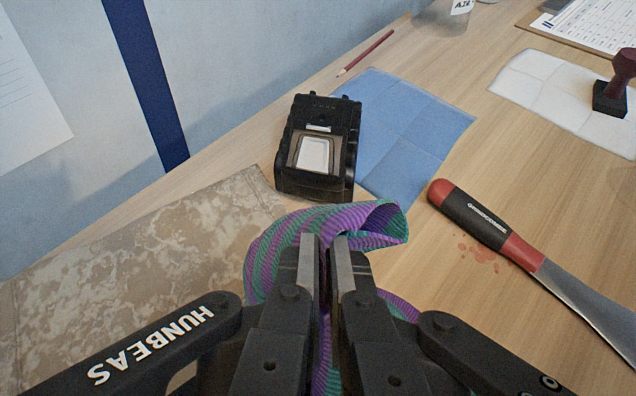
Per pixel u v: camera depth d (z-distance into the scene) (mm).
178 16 426
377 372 70
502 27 579
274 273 169
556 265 295
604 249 308
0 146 351
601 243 312
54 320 293
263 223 345
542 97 452
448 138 413
